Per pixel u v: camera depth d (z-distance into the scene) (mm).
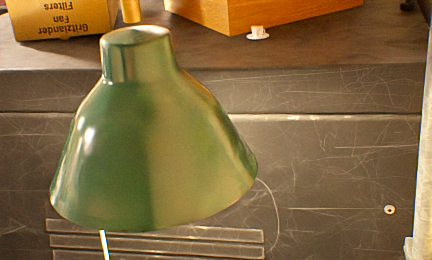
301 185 570
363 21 633
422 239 465
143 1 849
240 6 622
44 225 668
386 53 525
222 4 624
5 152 633
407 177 541
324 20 654
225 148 378
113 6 729
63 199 377
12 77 589
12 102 602
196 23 698
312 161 555
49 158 624
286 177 569
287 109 537
